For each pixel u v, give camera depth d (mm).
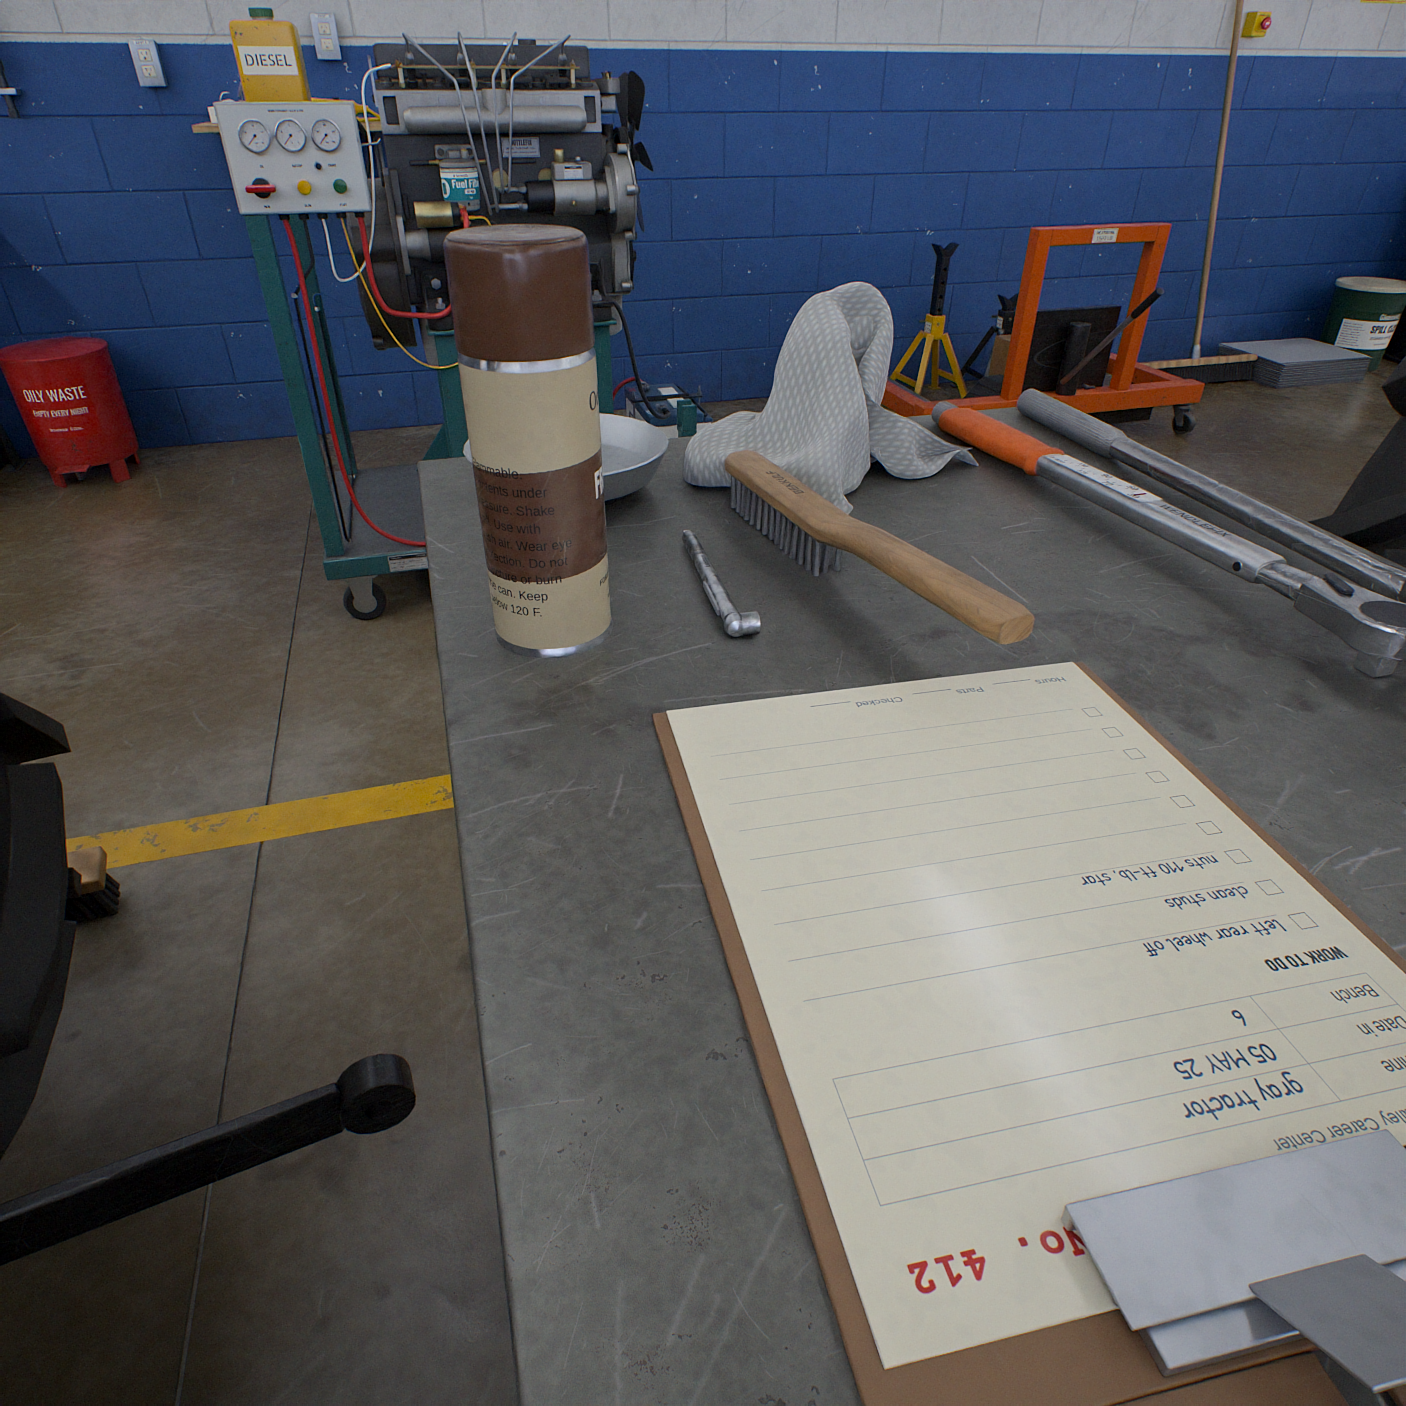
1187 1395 212
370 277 1877
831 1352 222
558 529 454
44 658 2111
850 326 736
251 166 1705
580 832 376
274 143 1697
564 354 412
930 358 4002
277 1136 778
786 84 3281
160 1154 728
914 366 4001
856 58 3299
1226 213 4026
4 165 2807
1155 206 3917
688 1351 222
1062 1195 249
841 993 304
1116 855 359
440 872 1538
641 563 589
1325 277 4345
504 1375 938
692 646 502
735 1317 228
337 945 1407
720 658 491
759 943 322
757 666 484
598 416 450
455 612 534
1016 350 3111
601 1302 231
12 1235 686
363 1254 1035
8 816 826
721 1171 259
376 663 2094
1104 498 632
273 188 1705
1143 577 573
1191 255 4088
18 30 2657
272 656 2119
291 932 1428
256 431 3404
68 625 2240
